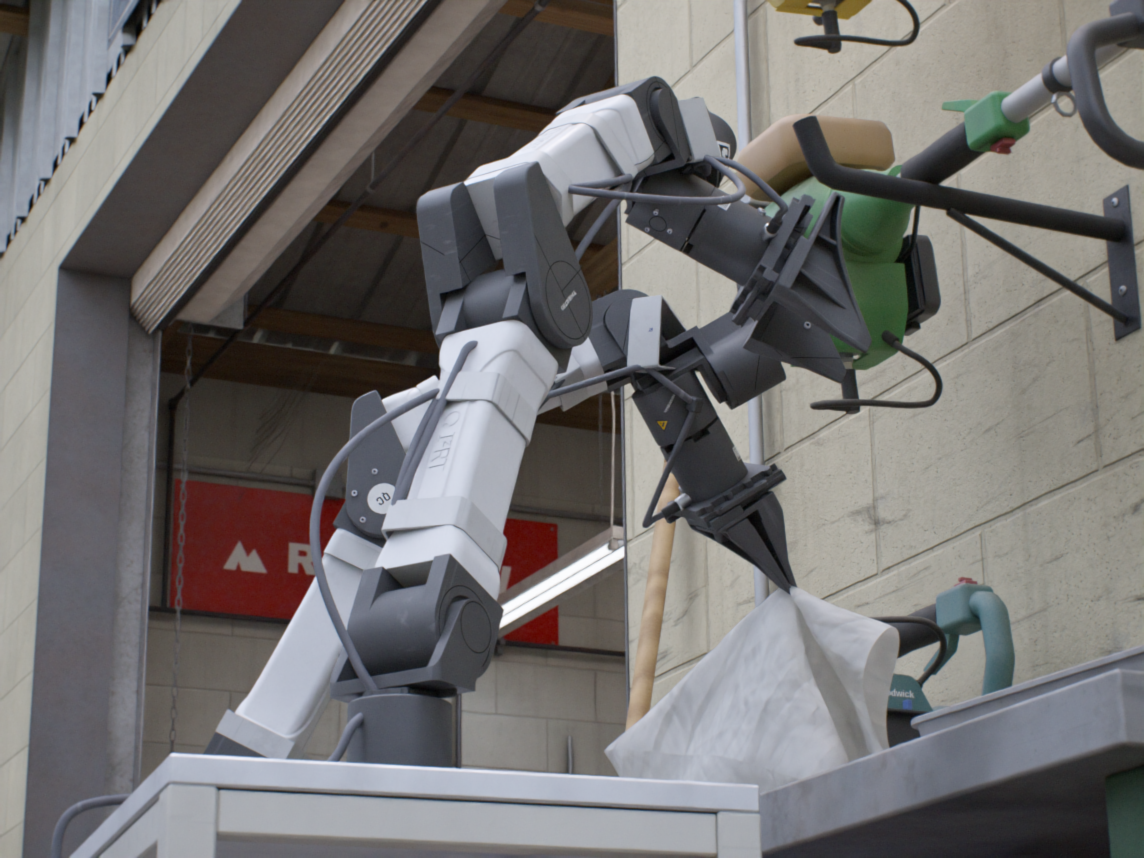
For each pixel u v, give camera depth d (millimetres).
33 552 6824
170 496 8803
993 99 2216
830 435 2875
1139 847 1271
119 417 6942
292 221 6528
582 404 9888
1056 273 2353
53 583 6717
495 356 1605
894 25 2861
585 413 9882
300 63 5816
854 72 2933
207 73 5876
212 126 6148
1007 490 2528
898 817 1423
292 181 6152
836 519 2837
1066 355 2464
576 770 9209
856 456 2814
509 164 1689
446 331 1643
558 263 1647
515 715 9172
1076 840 1508
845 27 2968
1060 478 2447
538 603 8530
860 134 2482
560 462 9576
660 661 3203
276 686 2007
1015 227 2577
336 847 1461
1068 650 2398
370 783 1299
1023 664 2463
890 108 2845
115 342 7005
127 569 6883
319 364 8894
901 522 2708
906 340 2747
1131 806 1281
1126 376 2369
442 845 1308
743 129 3128
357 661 1472
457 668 1468
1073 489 2424
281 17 5617
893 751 1424
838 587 2813
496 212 1681
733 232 1863
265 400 9130
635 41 3530
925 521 2663
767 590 2934
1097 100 1974
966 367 2628
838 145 2466
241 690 8753
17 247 7612
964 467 2607
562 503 9527
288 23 5645
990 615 2336
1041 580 2454
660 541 3146
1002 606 2342
